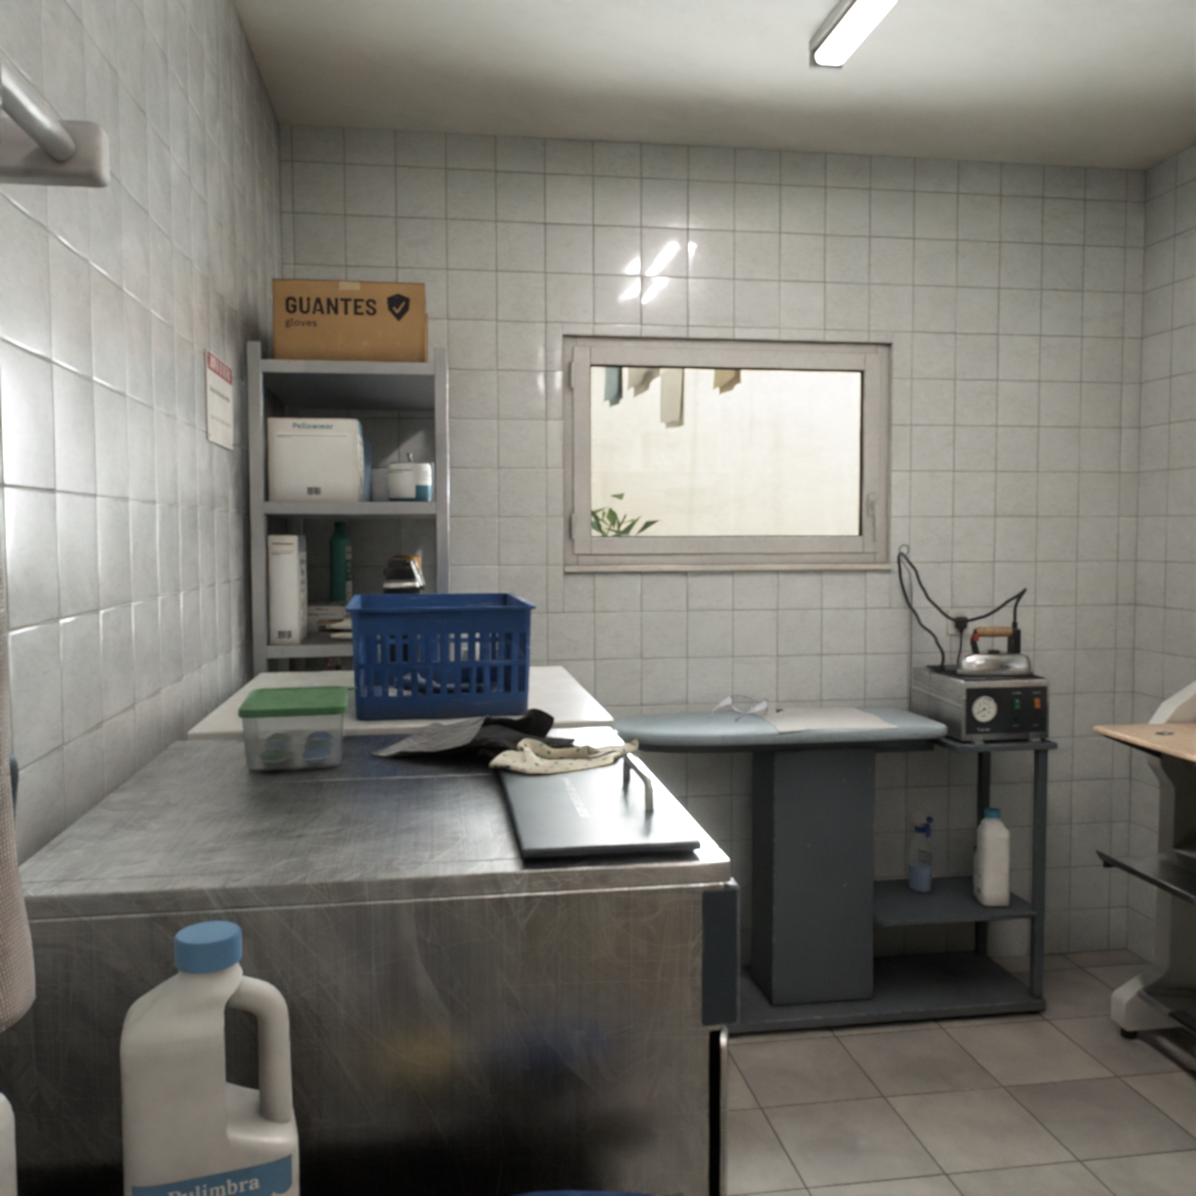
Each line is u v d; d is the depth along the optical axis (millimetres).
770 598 3438
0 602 332
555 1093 989
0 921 326
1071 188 3518
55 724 1233
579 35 2582
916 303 3459
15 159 420
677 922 998
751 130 3195
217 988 777
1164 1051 2971
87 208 1369
